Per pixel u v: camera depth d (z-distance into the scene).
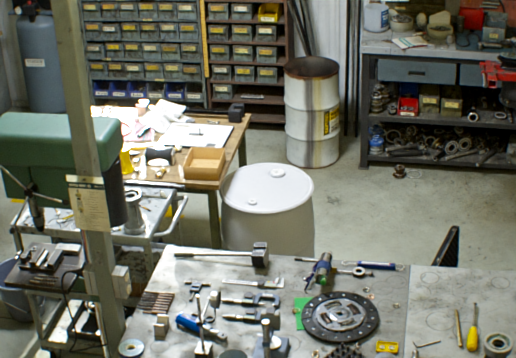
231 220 4.004
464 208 5.145
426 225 5.004
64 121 2.872
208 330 2.856
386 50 5.161
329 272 3.168
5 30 6.480
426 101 5.377
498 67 4.782
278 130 6.189
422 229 4.969
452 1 5.629
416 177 5.499
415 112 5.382
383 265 3.155
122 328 2.907
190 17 5.783
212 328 2.870
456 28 5.411
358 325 2.867
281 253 4.002
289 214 3.933
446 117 5.375
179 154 4.152
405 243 4.853
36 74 6.036
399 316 2.917
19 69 6.640
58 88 6.123
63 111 6.235
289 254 4.020
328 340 2.805
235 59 5.893
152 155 4.038
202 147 4.059
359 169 5.633
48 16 5.891
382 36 5.320
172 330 2.914
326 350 2.785
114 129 2.829
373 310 2.926
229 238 4.066
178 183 3.920
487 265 4.613
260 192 4.030
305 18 5.697
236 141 4.244
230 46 5.905
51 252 3.269
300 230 4.004
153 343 2.856
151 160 4.060
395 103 5.588
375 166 5.658
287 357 2.765
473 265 4.623
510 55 4.674
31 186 2.887
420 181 5.458
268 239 3.955
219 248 4.104
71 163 2.800
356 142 5.971
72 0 2.307
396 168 5.486
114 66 6.088
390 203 5.242
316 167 5.657
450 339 2.790
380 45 5.182
